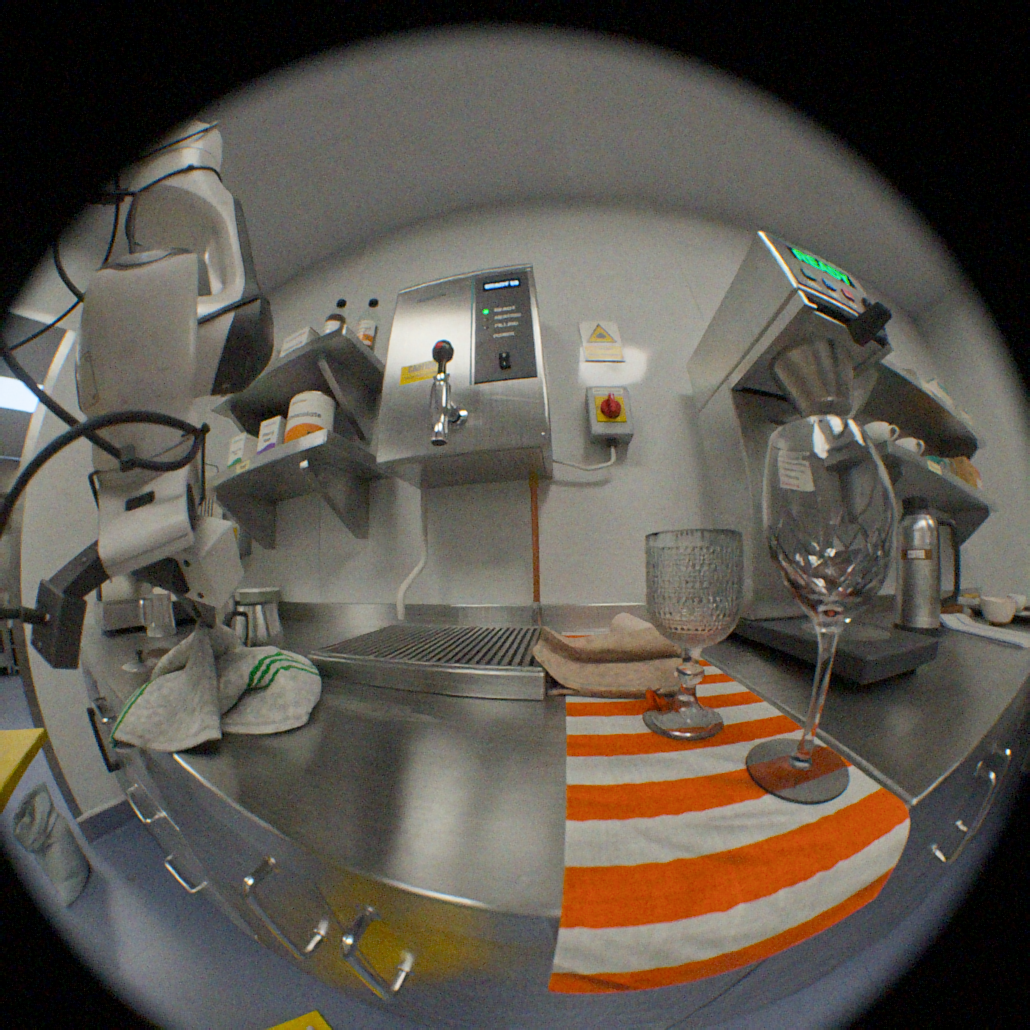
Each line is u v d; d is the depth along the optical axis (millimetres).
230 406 614
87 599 495
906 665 149
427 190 552
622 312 631
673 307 596
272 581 888
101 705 320
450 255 712
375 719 267
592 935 69
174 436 107
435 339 520
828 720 162
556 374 683
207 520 171
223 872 199
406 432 540
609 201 570
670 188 422
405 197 570
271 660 244
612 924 71
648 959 58
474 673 326
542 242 649
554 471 701
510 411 501
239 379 169
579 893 87
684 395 622
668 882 82
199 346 116
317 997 212
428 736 242
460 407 512
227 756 162
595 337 649
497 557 737
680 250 554
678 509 649
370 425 767
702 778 152
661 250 570
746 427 408
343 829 124
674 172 331
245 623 419
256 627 428
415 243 734
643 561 672
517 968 114
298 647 529
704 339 434
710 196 381
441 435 435
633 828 124
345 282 799
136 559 93
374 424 785
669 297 594
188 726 159
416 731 250
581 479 690
